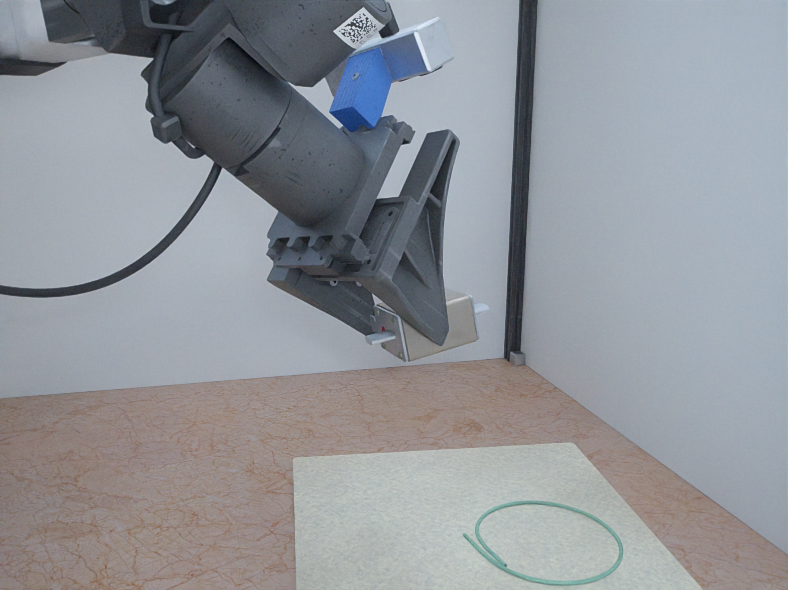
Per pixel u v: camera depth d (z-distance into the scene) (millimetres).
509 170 1106
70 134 934
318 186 391
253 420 924
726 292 702
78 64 919
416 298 424
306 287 458
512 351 1150
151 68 347
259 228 1026
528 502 718
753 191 660
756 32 645
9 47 380
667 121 774
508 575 606
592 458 828
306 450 842
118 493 740
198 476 777
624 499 738
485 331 1156
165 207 986
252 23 332
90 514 699
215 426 904
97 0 342
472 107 1068
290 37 331
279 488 755
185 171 982
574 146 963
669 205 779
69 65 916
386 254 382
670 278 784
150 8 336
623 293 872
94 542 653
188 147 365
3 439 859
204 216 1002
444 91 1052
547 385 1055
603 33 882
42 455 820
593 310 940
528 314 1124
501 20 1051
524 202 1102
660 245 798
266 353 1069
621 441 872
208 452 834
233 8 336
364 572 609
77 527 677
